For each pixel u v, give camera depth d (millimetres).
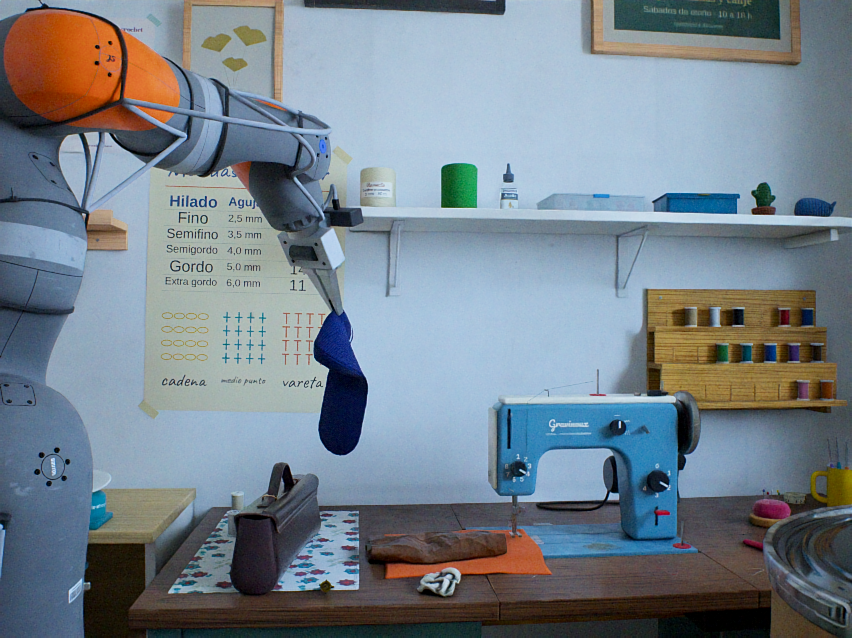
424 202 1636
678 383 1592
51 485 708
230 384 1594
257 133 1024
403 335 1629
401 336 1629
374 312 1624
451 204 1458
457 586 1093
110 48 765
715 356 1639
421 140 1636
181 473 1584
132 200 1579
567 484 1659
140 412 1577
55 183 786
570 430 1297
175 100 882
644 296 1679
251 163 1113
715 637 1378
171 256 1585
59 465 717
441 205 1483
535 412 1291
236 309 1596
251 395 1598
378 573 1151
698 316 1678
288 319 1606
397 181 1631
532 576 1137
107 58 761
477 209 1434
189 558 1215
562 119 1665
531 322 1655
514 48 1657
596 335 1668
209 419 1590
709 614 1106
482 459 1643
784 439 1707
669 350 1629
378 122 1628
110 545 1548
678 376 1592
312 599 1036
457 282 1641
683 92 1691
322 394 1611
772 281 1707
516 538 1323
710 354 1638
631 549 1261
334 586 1087
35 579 708
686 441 1320
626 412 1306
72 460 732
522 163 1656
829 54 1726
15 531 687
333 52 1620
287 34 1612
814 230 1564
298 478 1293
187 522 1504
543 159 1660
